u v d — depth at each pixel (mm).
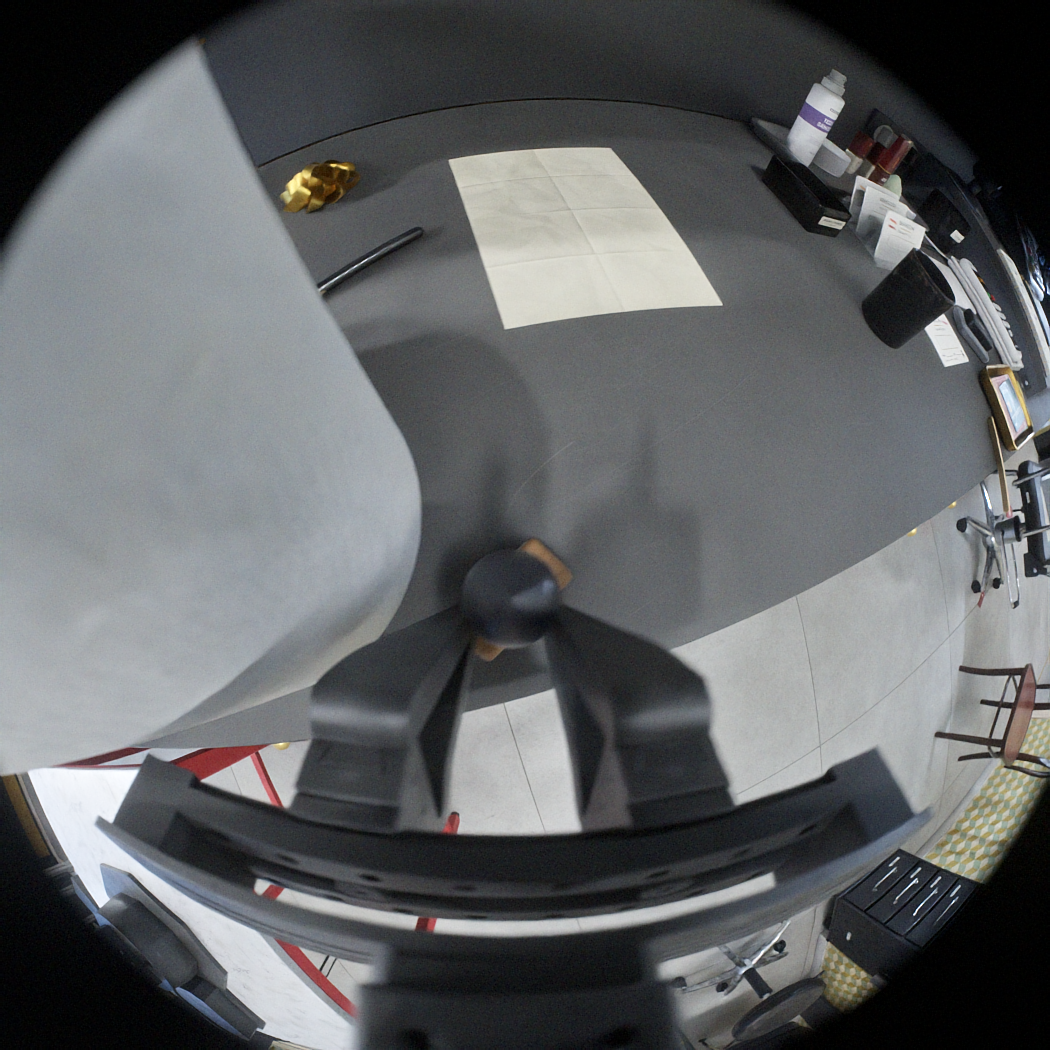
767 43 130
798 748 979
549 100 250
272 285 51
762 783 960
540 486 177
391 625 165
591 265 200
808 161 239
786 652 1037
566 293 196
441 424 181
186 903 178
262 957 172
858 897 663
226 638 58
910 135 161
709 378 189
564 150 226
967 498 1161
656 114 252
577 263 200
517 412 183
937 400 199
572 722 103
